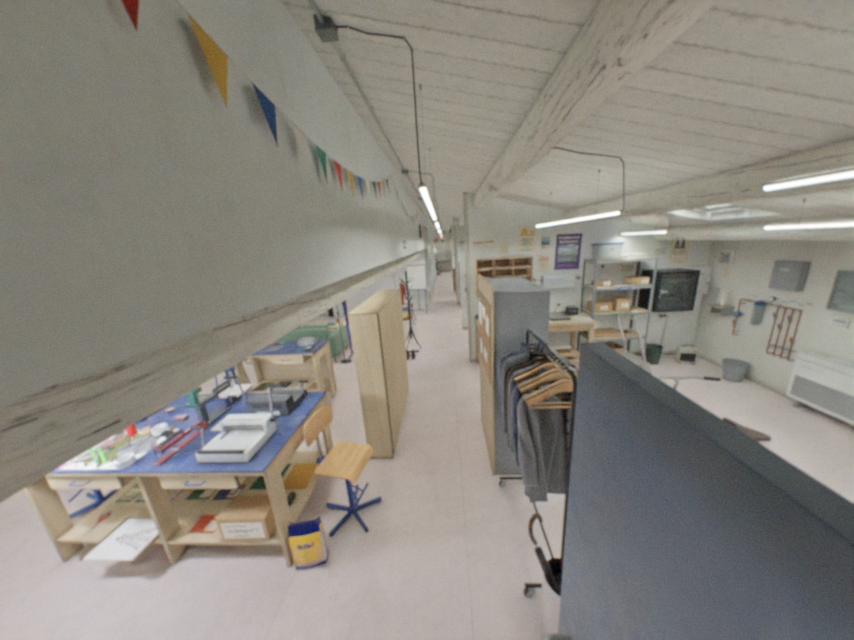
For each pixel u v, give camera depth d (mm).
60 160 465
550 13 992
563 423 1653
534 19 1029
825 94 1128
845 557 196
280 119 1120
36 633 1794
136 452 2040
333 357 6035
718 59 1055
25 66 430
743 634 271
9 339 402
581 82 1020
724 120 1419
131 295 560
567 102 1146
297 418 2340
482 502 2474
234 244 842
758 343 3940
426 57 1360
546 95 1282
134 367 695
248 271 896
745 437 294
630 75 951
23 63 428
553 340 5140
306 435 2130
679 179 2318
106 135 531
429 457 3036
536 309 2302
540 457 1676
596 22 865
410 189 5336
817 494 228
